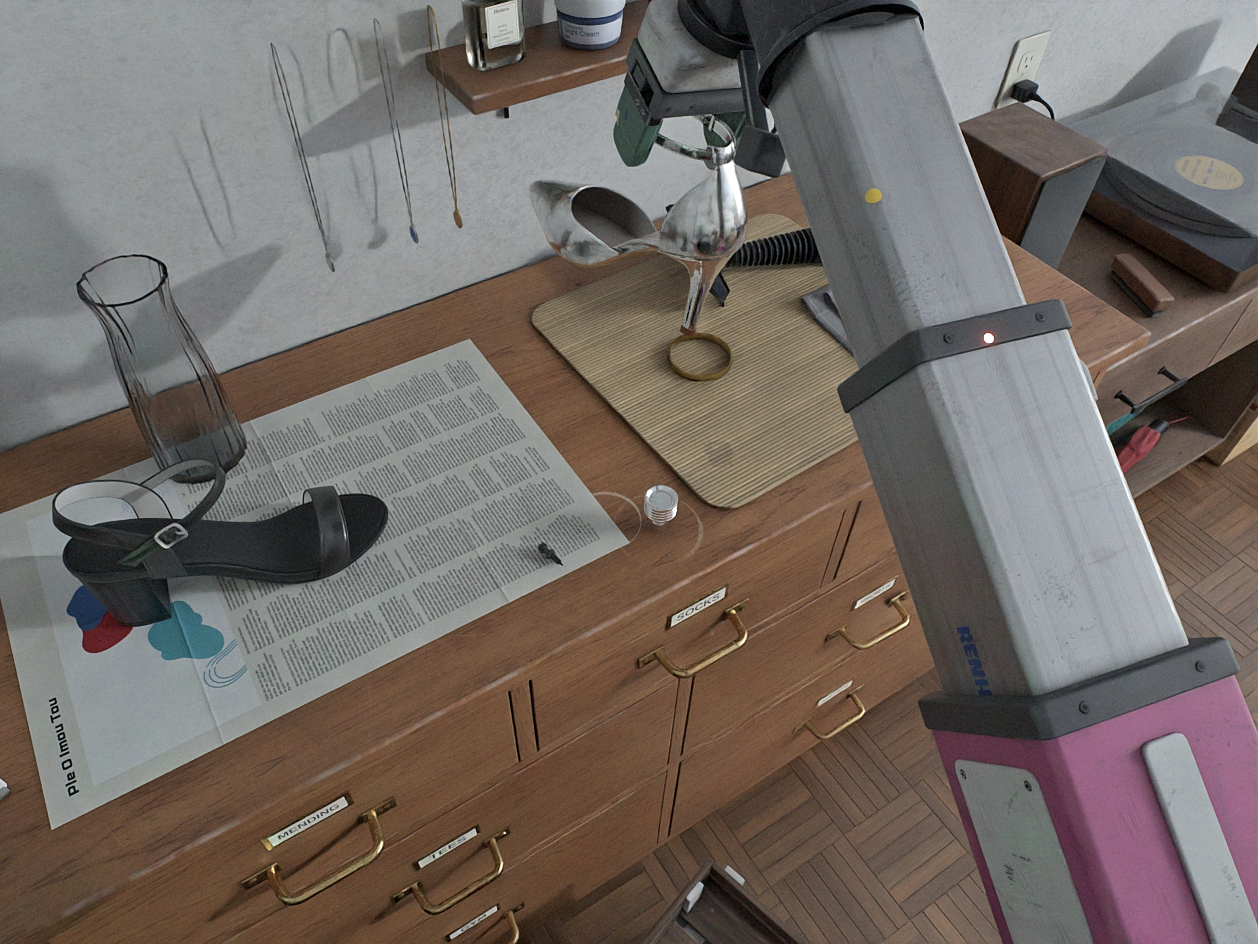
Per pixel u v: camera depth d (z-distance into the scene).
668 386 0.944
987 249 0.453
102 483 0.693
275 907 0.806
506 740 0.839
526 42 0.878
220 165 0.829
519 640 0.748
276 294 0.945
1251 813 0.392
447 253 1.029
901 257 0.444
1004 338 0.431
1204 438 1.989
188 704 0.705
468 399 0.931
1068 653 0.403
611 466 0.875
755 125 0.558
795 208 1.172
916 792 1.550
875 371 0.458
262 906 0.789
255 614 0.759
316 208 0.907
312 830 0.751
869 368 0.463
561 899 1.254
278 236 0.904
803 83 0.480
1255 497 1.995
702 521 0.833
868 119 0.458
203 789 0.662
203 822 0.647
